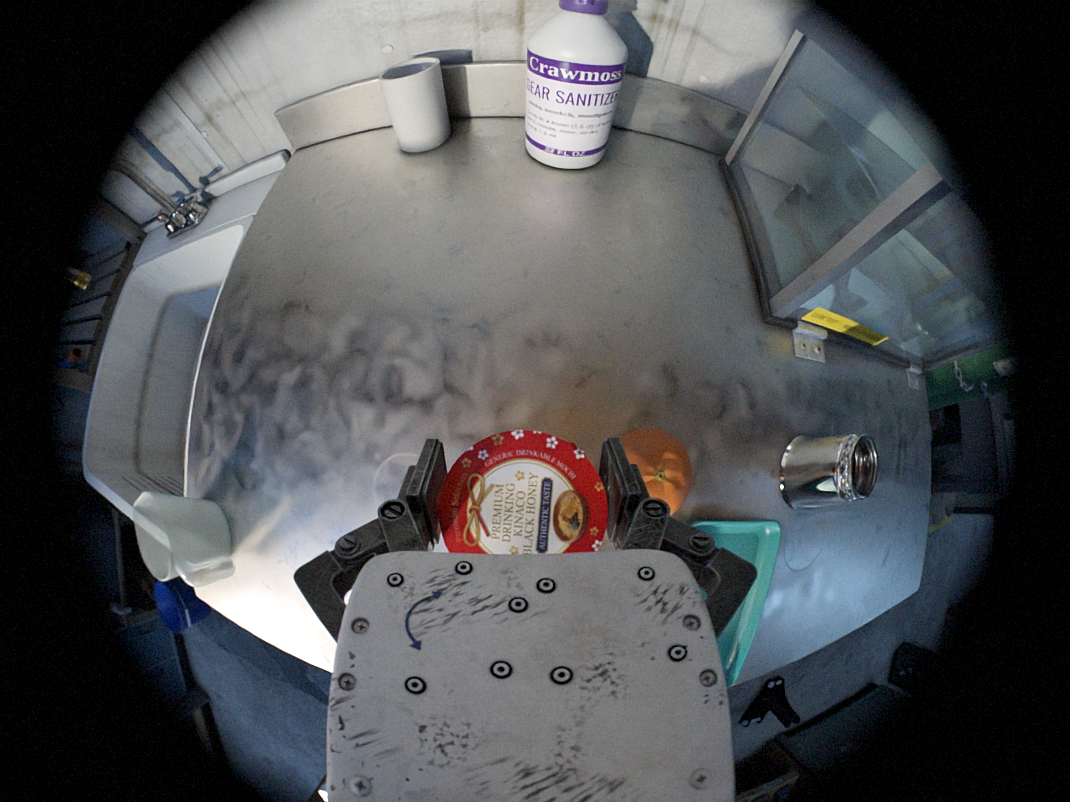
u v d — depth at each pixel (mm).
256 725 743
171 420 530
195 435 244
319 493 243
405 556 91
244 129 254
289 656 910
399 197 303
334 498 243
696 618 71
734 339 281
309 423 254
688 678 54
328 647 212
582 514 143
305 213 300
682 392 269
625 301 283
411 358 268
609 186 311
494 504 143
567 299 282
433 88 237
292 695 851
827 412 270
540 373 268
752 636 205
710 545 107
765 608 230
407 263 286
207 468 238
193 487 232
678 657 59
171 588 708
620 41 164
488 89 288
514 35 214
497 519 142
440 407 261
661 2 144
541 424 261
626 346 275
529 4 169
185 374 584
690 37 178
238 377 260
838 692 854
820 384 276
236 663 845
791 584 234
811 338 283
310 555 231
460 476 145
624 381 269
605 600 78
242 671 838
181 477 507
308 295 278
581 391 266
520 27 202
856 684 851
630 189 312
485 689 54
